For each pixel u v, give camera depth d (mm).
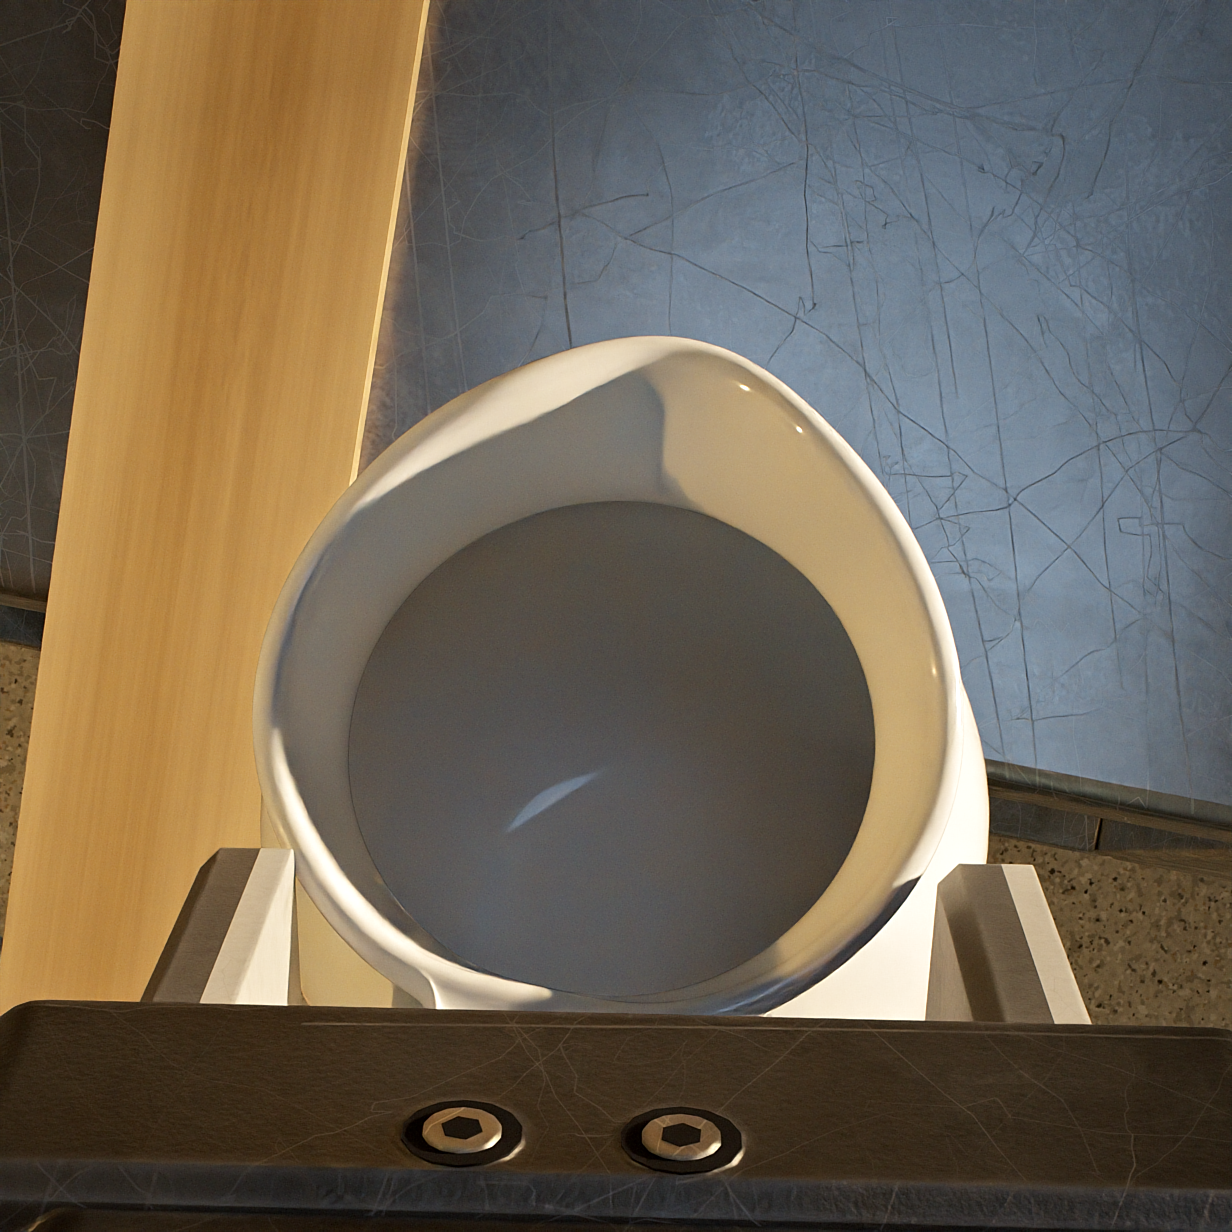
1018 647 444
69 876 437
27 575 444
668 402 269
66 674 434
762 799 342
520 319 439
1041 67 435
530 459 271
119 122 426
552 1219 180
